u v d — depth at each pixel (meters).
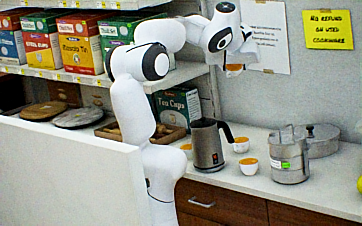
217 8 2.600
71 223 0.860
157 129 3.237
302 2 2.730
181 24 2.449
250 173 2.594
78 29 3.182
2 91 4.246
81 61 3.233
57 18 3.282
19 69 3.580
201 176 2.662
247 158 2.636
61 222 0.876
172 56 3.091
